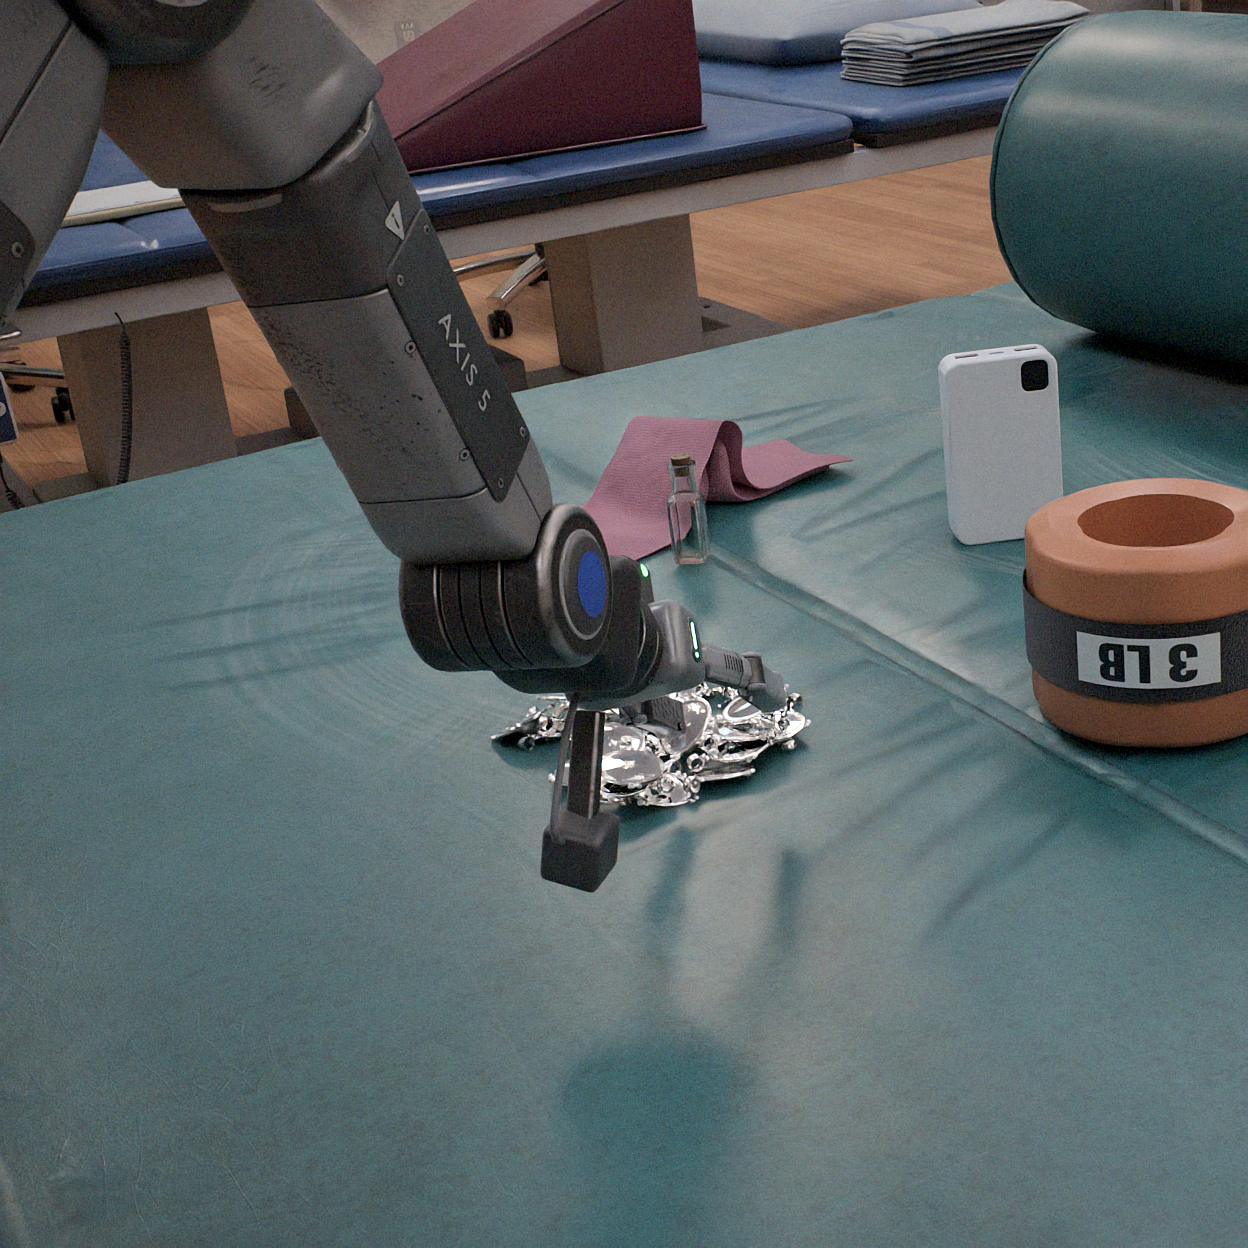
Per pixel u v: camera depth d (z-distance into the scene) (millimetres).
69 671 1133
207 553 1307
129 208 2546
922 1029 734
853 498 1286
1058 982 755
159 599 1231
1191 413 1398
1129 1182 647
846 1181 658
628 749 931
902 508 1259
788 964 782
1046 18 3122
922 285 4252
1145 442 1346
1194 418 1387
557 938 814
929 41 3038
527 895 848
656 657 797
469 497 654
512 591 687
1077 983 753
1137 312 1461
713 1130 690
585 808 773
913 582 1143
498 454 662
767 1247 632
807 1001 757
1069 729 932
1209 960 761
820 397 1513
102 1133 725
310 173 571
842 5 3387
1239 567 886
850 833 874
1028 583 949
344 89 573
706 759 936
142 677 1115
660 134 2783
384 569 1248
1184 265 1377
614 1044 742
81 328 2419
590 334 3336
